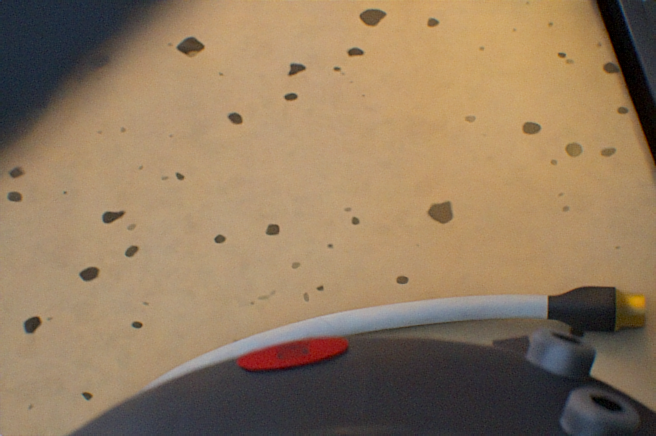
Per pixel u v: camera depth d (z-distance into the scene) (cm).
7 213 47.0
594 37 49.6
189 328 43.7
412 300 43.7
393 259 44.7
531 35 49.9
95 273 45.2
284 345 14.0
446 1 51.2
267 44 50.7
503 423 12.1
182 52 50.7
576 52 49.3
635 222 44.8
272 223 45.9
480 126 47.6
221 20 51.5
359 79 49.3
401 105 48.5
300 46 50.5
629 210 45.1
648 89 50.2
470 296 42.8
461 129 47.6
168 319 44.0
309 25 51.1
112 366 43.1
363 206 46.0
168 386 13.8
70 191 47.3
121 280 45.0
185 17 51.8
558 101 48.0
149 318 44.0
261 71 49.9
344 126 48.1
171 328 43.8
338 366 13.2
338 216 45.8
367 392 12.6
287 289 44.3
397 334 43.0
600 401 12.3
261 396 12.8
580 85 48.4
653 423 13.4
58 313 44.4
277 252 45.2
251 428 12.2
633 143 46.7
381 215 45.7
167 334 43.6
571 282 43.7
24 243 46.2
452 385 12.7
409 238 45.1
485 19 50.6
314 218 45.9
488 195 45.9
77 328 44.0
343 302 43.8
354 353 13.5
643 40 51.4
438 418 12.1
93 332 43.9
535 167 46.4
